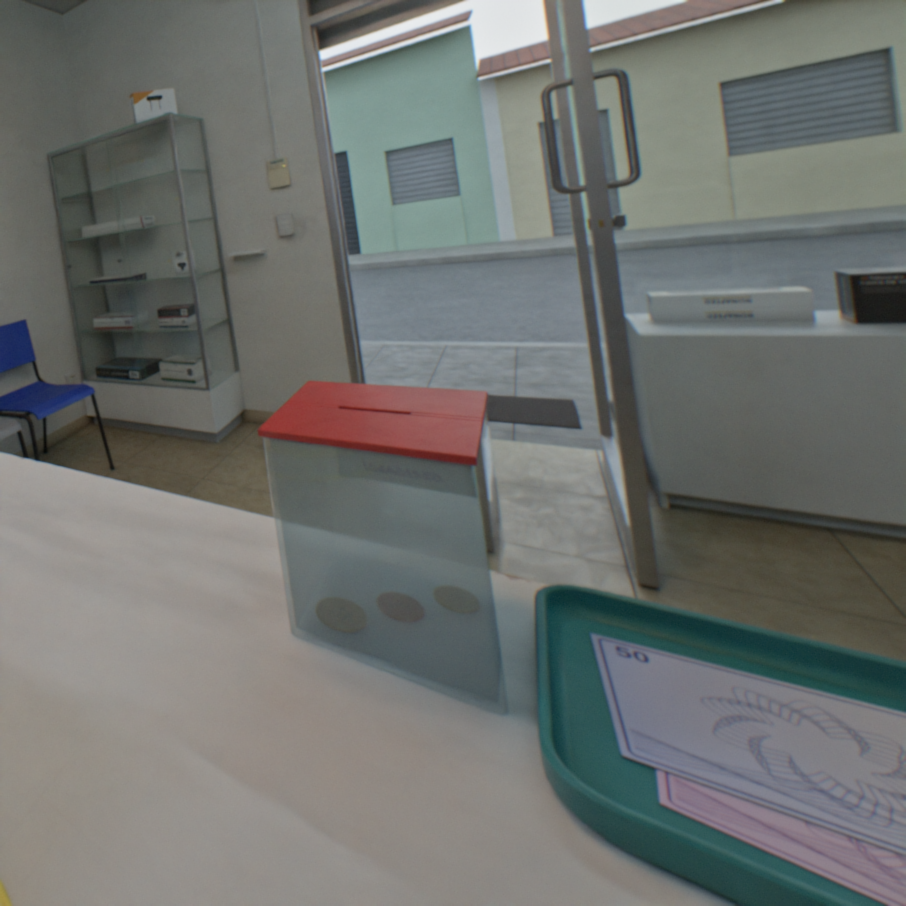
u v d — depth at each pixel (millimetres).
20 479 527
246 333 3006
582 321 4502
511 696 229
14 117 3194
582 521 1744
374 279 8695
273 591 316
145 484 2471
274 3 2699
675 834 162
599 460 2090
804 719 198
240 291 3001
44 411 2408
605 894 163
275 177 2771
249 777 213
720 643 232
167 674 268
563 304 5175
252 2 2773
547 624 253
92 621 314
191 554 364
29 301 3134
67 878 188
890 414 1430
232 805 203
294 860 183
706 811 176
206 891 178
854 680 209
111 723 246
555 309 5032
